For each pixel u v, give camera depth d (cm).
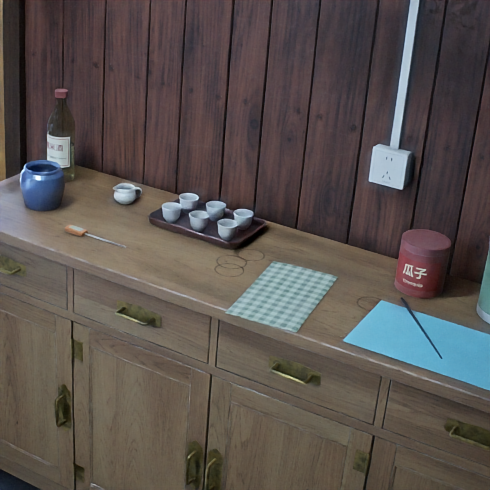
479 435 177.9
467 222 216.2
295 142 231.6
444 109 209.6
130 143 257.1
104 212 236.6
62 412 236.1
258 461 209.0
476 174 211.0
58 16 254.3
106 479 237.4
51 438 242.7
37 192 230.5
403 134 216.7
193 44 236.1
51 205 233.9
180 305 202.0
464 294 210.7
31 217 230.5
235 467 213.2
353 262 221.4
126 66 248.8
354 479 196.9
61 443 240.9
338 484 199.9
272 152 235.8
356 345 186.8
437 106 210.2
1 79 271.0
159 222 229.6
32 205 233.2
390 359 183.1
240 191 244.6
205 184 249.3
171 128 248.5
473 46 201.3
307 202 235.8
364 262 221.9
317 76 222.4
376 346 186.9
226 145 241.8
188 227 230.8
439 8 202.0
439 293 209.1
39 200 231.9
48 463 246.8
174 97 244.6
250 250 223.1
